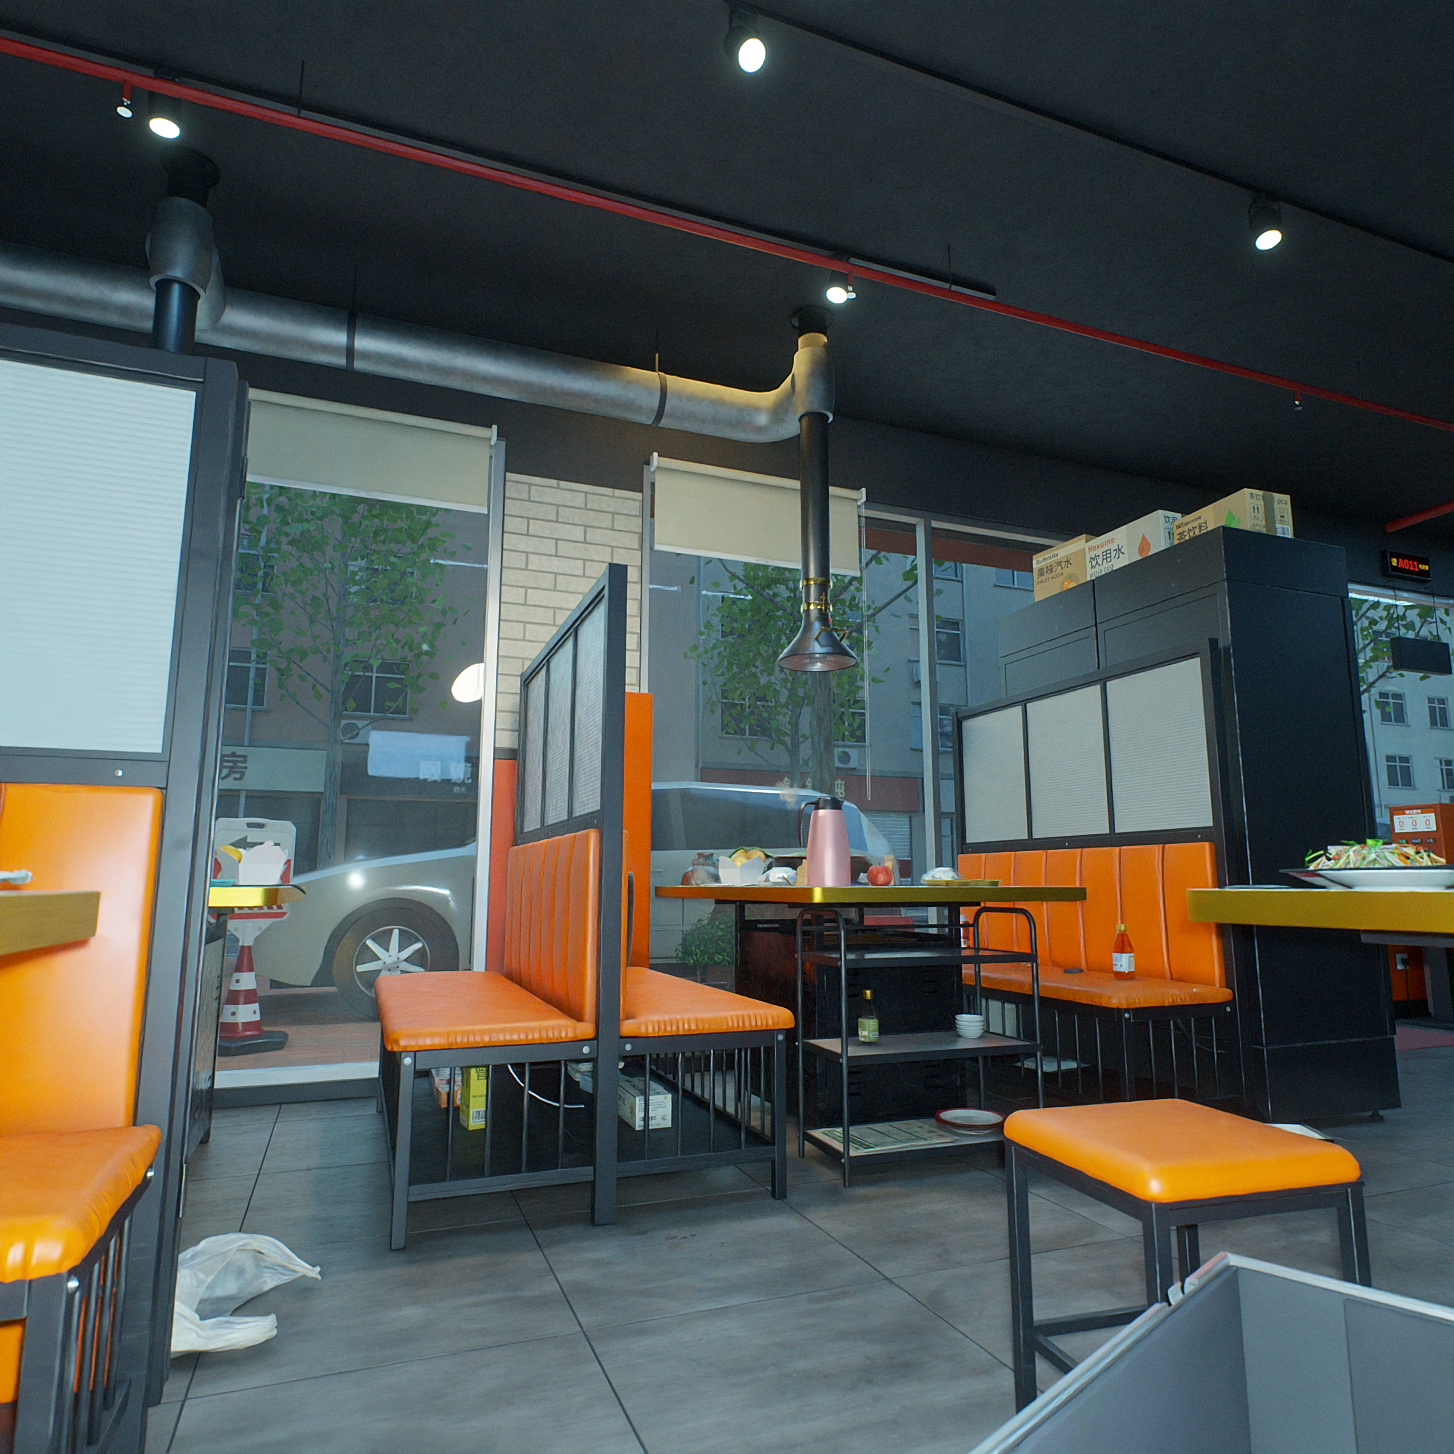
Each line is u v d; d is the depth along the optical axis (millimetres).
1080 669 3798
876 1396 1426
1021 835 3946
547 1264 1922
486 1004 2374
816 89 2727
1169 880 3141
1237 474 5286
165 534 1415
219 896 2038
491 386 3591
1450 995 5149
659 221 2971
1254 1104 2711
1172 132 2883
